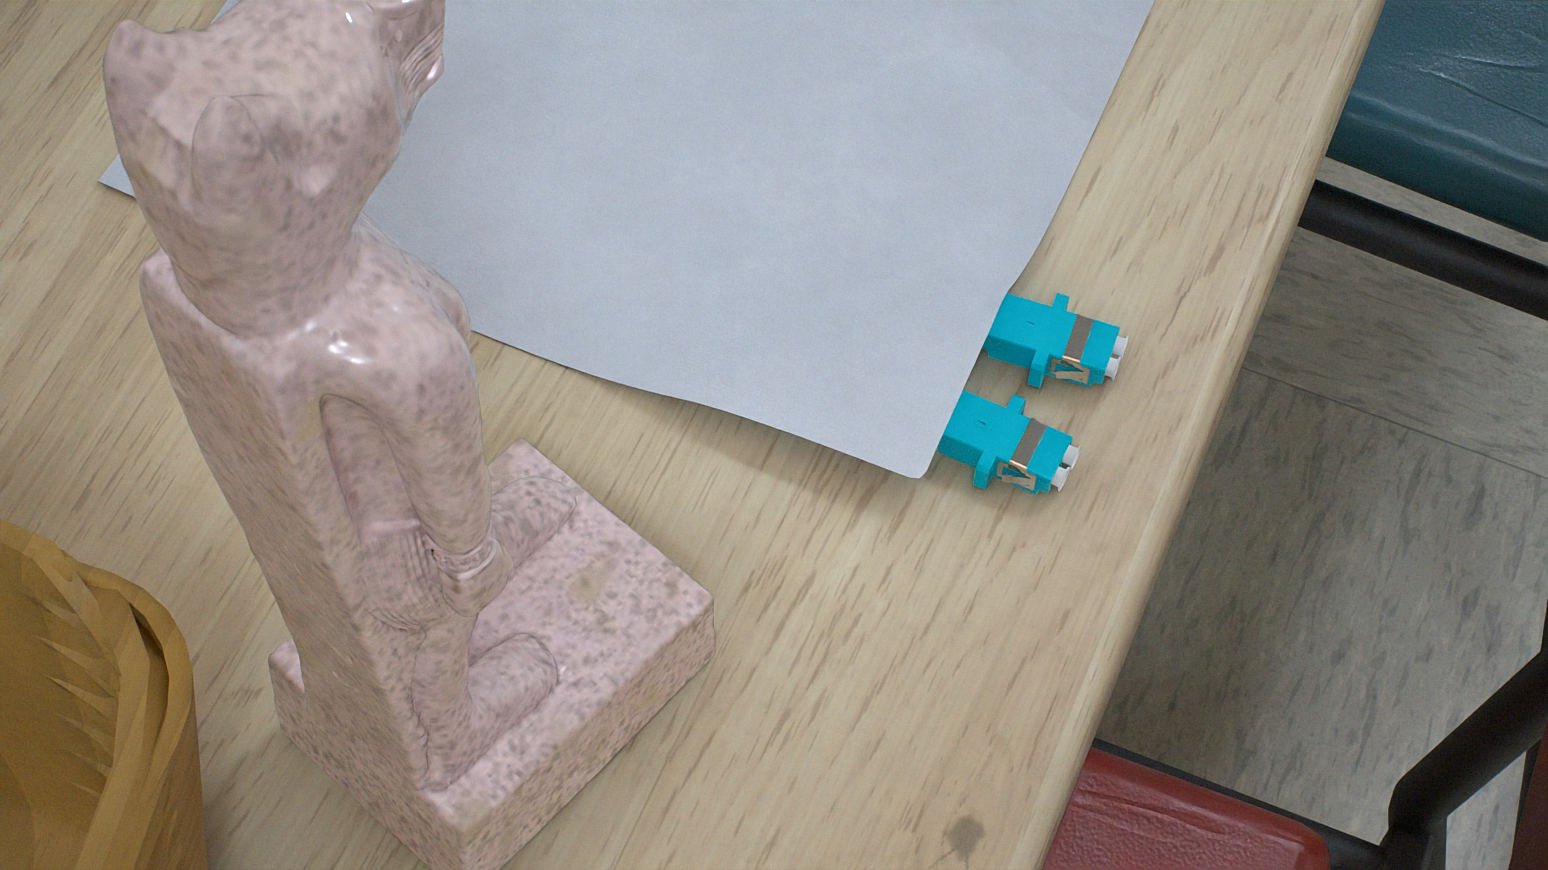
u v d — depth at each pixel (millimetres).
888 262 609
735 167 626
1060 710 557
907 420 581
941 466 586
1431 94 988
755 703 557
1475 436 1447
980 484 581
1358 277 1499
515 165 626
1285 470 1434
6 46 642
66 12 648
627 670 526
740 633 565
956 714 556
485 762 514
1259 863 834
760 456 587
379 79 345
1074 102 637
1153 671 1373
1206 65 644
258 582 570
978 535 578
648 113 634
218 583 569
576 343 600
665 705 556
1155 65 644
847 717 556
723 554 575
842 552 575
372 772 522
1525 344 1477
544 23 647
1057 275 613
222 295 359
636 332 601
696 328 599
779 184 624
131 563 572
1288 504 1424
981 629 566
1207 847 836
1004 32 648
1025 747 553
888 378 586
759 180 624
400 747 493
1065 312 596
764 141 630
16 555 448
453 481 404
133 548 573
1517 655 1380
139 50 332
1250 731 1356
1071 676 561
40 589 450
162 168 338
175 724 434
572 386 596
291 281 358
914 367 588
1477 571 1405
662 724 554
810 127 632
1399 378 1465
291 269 355
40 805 534
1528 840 666
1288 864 833
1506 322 1485
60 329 601
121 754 431
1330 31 650
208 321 371
